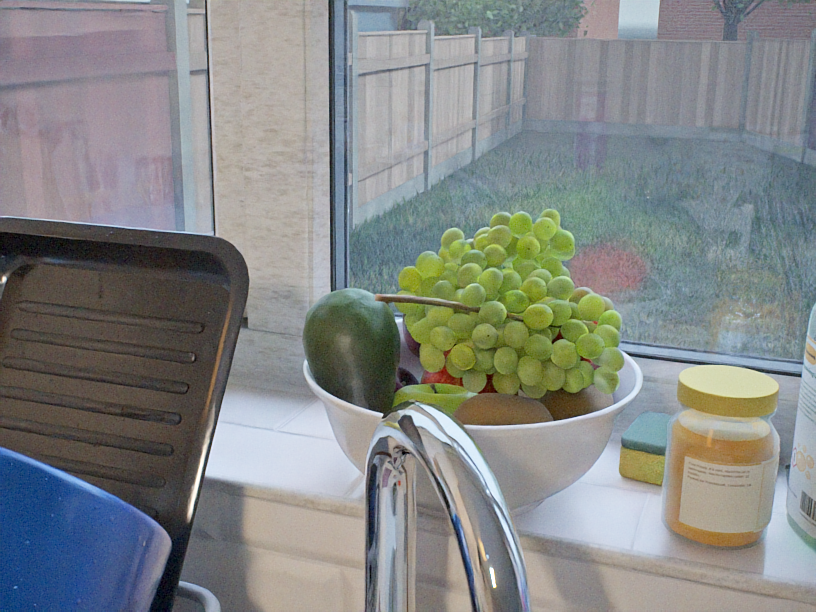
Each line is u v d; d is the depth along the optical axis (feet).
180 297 2.393
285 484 2.407
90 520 1.704
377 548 1.943
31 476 1.650
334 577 2.396
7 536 1.607
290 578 2.431
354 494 2.362
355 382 2.182
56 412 2.399
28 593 1.610
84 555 1.690
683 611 2.100
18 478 1.639
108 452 2.327
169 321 2.373
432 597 2.312
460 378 2.390
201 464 2.128
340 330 2.189
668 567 2.083
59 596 1.647
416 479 1.938
